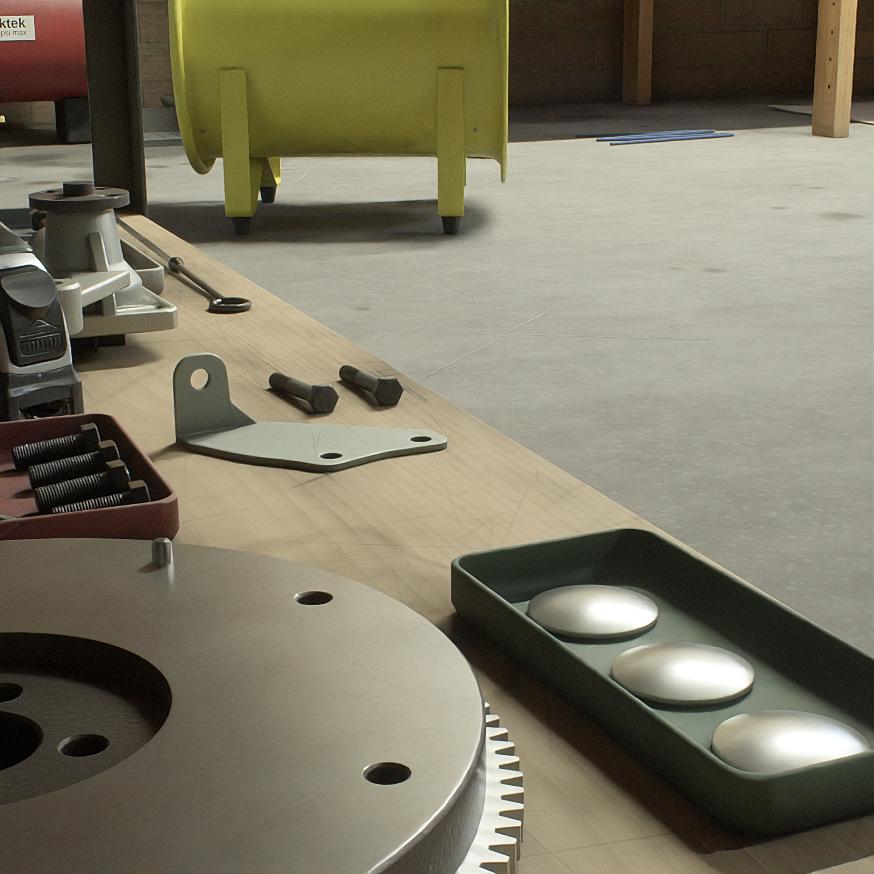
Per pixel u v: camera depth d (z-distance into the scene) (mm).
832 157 2806
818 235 2071
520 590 554
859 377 1400
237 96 2038
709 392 1357
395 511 644
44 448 686
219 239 2075
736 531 1038
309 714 406
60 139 3117
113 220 896
